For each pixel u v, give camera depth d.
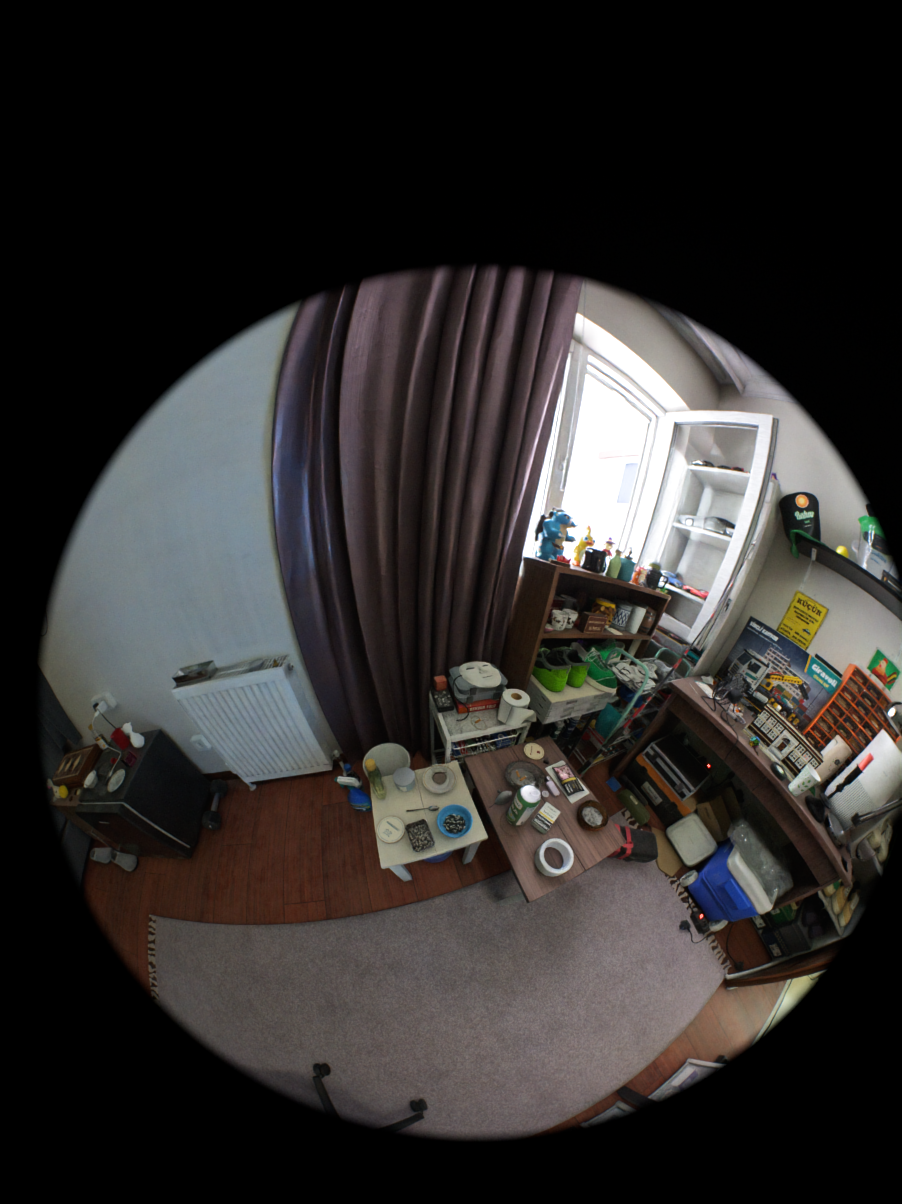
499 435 0.468
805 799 0.366
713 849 0.742
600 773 1.330
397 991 0.454
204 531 0.351
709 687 0.909
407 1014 0.393
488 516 0.658
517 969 0.555
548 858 0.572
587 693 0.888
